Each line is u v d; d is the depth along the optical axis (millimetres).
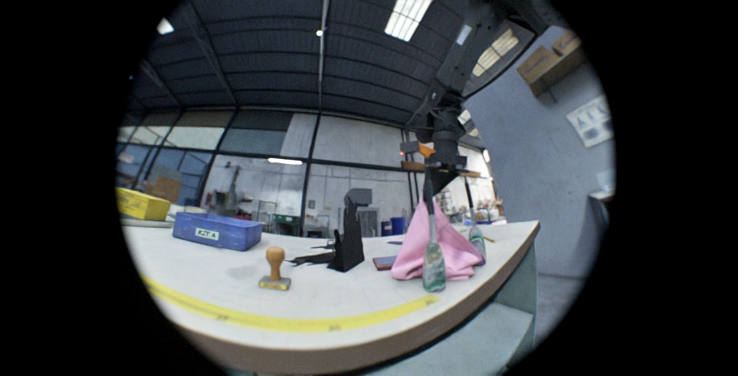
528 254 256
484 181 8367
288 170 4714
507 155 1203
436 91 245
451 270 152
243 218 3199
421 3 2017
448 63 184
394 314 97
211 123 4140
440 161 211
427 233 221
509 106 1121
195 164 3273
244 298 83
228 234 218
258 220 3648
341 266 255
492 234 332
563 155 538
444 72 199
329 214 4556
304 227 3656
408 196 5775
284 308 91
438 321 80
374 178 5651
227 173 3787
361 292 150
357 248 296
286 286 130
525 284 216
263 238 408
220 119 4373
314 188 4769
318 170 5088
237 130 4543
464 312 88
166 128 2897
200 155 3492
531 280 202
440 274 135
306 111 6040
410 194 5820
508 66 112
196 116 3891
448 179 245
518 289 231
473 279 130
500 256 166
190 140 3442
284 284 131
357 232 322
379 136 6664
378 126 6934
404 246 230
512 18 72
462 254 175
